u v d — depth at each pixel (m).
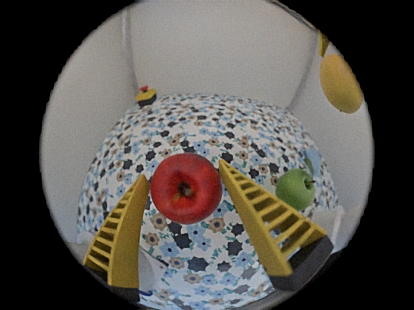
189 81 0.350
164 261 0.081
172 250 0.096
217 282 0.062
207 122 0.266
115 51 0.113
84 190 0.112
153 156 0.192
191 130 0.243
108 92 0.187
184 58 0.262
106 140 0.217
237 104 0.353
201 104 0.332
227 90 0.385
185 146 0.212
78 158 0.110
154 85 0.345
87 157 0.146
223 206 0.144
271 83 0.323
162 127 0.248
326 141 0.201
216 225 0.125
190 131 0.241
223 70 0.309
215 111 0.305
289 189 0.106
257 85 0.347
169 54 0.239
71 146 0.083
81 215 0.070
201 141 0.223
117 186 0.144
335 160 0.153
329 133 0.180
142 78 0.303
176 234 0.113
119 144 0.208
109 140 0.217
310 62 0.137
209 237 0.114
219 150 0.210
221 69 0.305
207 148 0.211
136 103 0.360
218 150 0.210
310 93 0.235
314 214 0.109
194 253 0.097
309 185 0.097
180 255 0.092
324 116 0.192
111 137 0.224
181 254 0.094
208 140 0.225
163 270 0.067
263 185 0.165
